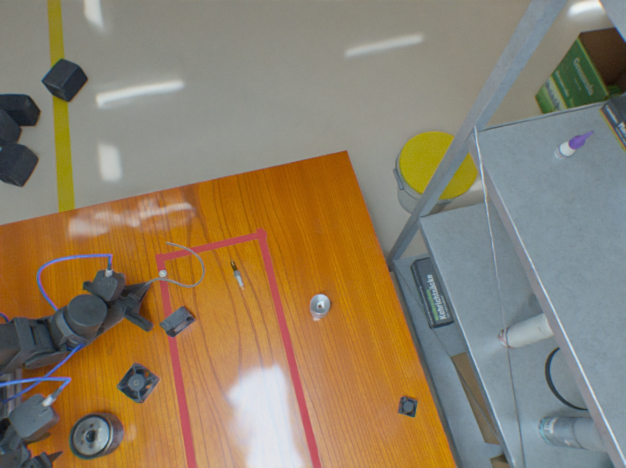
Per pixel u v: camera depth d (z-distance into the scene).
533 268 0.770
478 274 1.183
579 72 1.745
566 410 1.057
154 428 0.859
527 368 1.093
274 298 0.957
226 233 1.013
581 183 0.831
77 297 0.727
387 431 0.859
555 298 0.748
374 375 0.898
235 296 0.958
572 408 1.059
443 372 1.455
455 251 1.207
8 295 0.956
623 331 0.728
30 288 0.962
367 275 0.977
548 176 0.837
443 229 1.232
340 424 0.864
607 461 1.017
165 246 1.000
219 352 0.914
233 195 1.050
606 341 0.722
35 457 0.626
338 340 0.924
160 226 1.019
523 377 1.085
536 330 0.942
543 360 1.100
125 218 1.026
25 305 0.948
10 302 0.951
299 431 0.859
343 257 0.993
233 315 0.943
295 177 1.069
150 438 0.853
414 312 1.529
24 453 0.615
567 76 1.822
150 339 0.923
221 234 1.012
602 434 0.690
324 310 0.905
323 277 0.975
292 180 1.066
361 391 0.887
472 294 1.163
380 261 0.990
